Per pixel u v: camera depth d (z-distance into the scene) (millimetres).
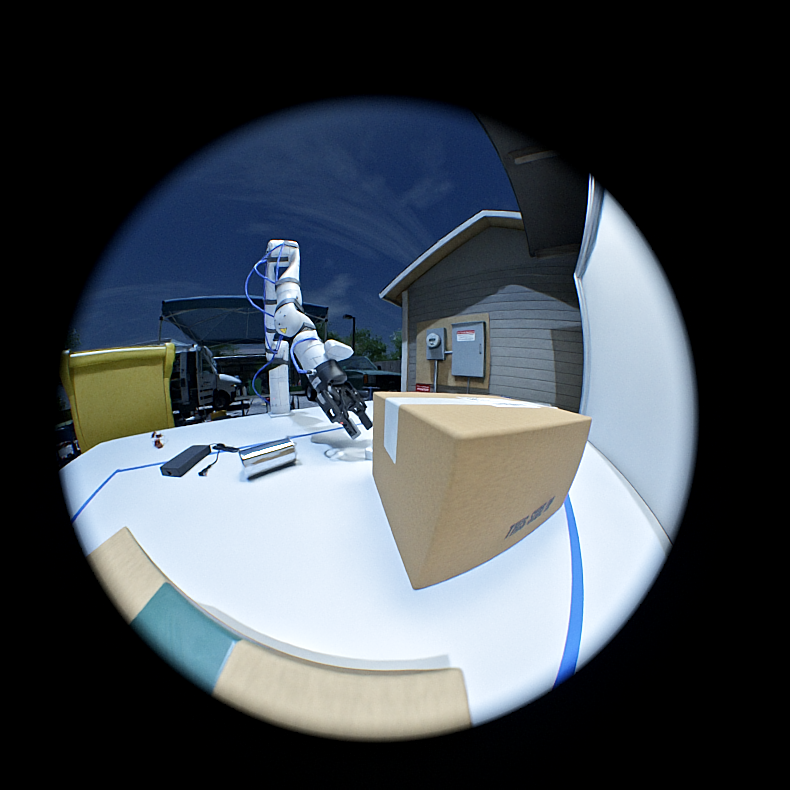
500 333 1330
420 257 1554
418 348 2112
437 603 81
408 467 118
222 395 4631
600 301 196
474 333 1446
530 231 477
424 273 1848
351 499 221
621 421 168
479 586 87
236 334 3689
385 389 4640
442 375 1923
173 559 58
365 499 222
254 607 61
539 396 1149
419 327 2037
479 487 74
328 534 157
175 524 96
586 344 370
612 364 208
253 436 436
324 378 329
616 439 184
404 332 2231
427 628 61
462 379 1741
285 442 288
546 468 92
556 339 918
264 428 518
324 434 488
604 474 165
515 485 83
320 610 75
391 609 80
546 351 1021
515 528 103
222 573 77
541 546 102
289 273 340
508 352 1314
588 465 219
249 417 666
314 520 175
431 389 2084
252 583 81
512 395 1359
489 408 132
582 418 104
